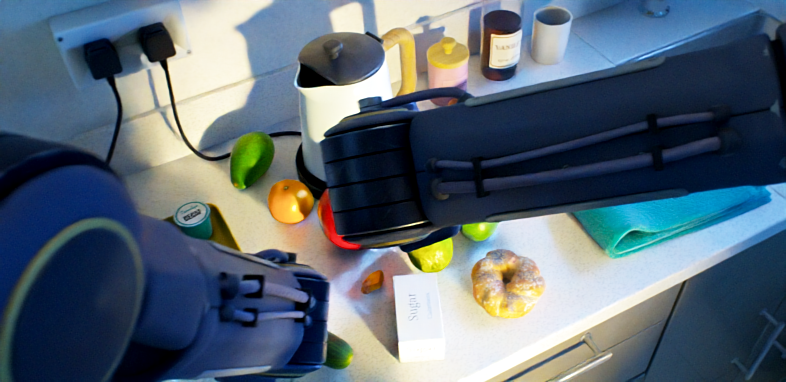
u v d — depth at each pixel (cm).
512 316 82.6
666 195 34.7
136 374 30.1
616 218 87.4
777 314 128.1
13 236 17.5
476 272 85.7
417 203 39.8
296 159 100.4
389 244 40.8
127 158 100.8
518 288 83.2
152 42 84.8
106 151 98.4
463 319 83.8
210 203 95.9
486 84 113.9
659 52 117.9
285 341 42.3
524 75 115.1
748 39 32.6
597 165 33.6
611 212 88.2
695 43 120.7
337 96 86.0
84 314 19.9
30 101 90.0
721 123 31.8
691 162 32.8
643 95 33.3
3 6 81.2
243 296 35.3
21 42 84.7
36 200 18.2
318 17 101.9
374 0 104.5
